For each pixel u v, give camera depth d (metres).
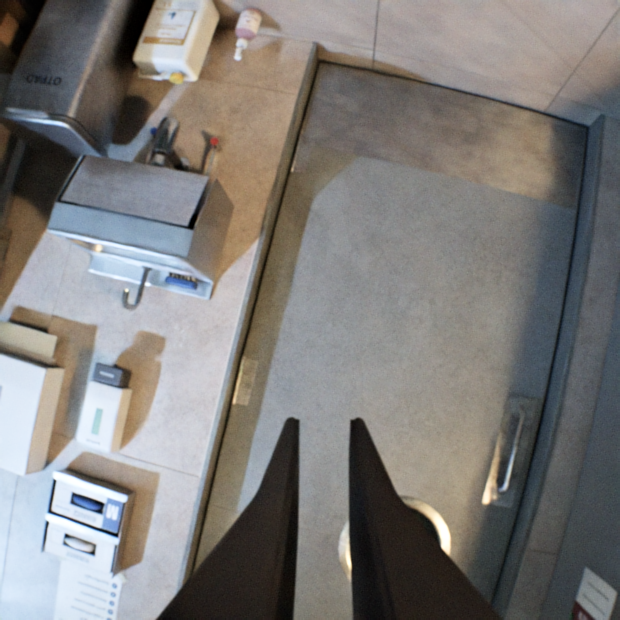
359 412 1.821
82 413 1.657
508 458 1.786
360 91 1.925
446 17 1.526
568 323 1.760
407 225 1.874
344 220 1.883
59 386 1.745
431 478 1.792
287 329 1.856
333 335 1.848
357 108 1.919
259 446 1.823
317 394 1.832
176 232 1.446
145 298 1.778
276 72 1.836
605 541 1.372
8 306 1.795
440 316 1.841
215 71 1.846
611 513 1.388
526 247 1.852
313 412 1.827
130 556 1.700
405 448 1.805
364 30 1.702
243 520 0.104
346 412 1.823
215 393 1.741
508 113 1.899
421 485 1.791
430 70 1.844
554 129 1.887
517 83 1.768
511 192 1.872
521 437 1.791
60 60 1.504
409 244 1.867
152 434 1.736
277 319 1.860
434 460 1.797
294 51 1.842
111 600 1.684
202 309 1.768
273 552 0.097
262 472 1.814
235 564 0.094
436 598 0.087
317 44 1.845
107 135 1.724
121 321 1.774
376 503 0.109
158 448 1.731
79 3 1.526
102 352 1.767
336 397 1.829
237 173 1.806
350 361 1.838
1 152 1.853
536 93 1.791
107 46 1.556
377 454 0.123
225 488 1.813
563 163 1.874
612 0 1.227
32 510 1.725
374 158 1.900
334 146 1.908
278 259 1.879
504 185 1.874
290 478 0.116
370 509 0.108
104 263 1.780
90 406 1.655
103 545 1.636
